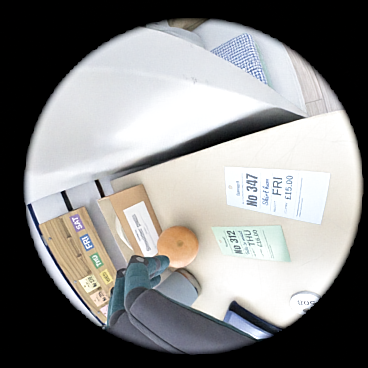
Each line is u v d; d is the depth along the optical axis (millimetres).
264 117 188
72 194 396
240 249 200
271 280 183
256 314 227
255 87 89
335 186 107
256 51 404
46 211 344
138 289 70
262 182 149
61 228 358
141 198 313
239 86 71
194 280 303
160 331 52
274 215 152
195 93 54
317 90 654
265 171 143
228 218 196
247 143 146
